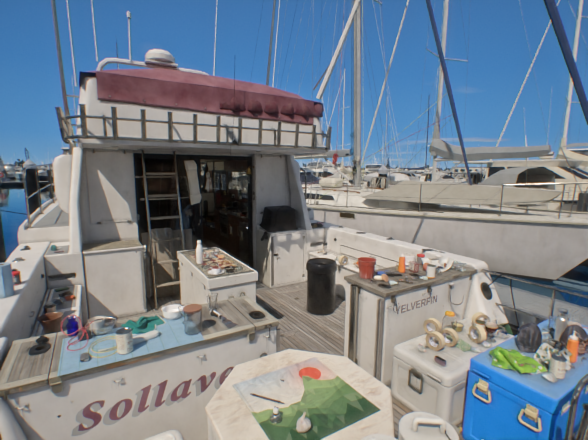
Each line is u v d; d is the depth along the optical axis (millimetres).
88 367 1551
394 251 4138
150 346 1746
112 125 3051
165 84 3382
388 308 2606
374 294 2672
